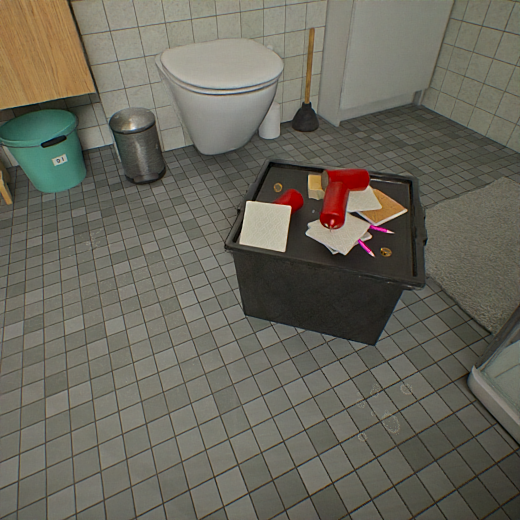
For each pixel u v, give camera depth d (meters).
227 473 0.702
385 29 1.514
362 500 0.661
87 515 0.662
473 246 1.107
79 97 1.540
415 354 0.866
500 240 1.121
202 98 1.060
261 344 0.904
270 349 0.892
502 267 1.042
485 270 1.036
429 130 1.683
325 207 0.767
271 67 1.062
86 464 0.723
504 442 0.721
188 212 1.307
